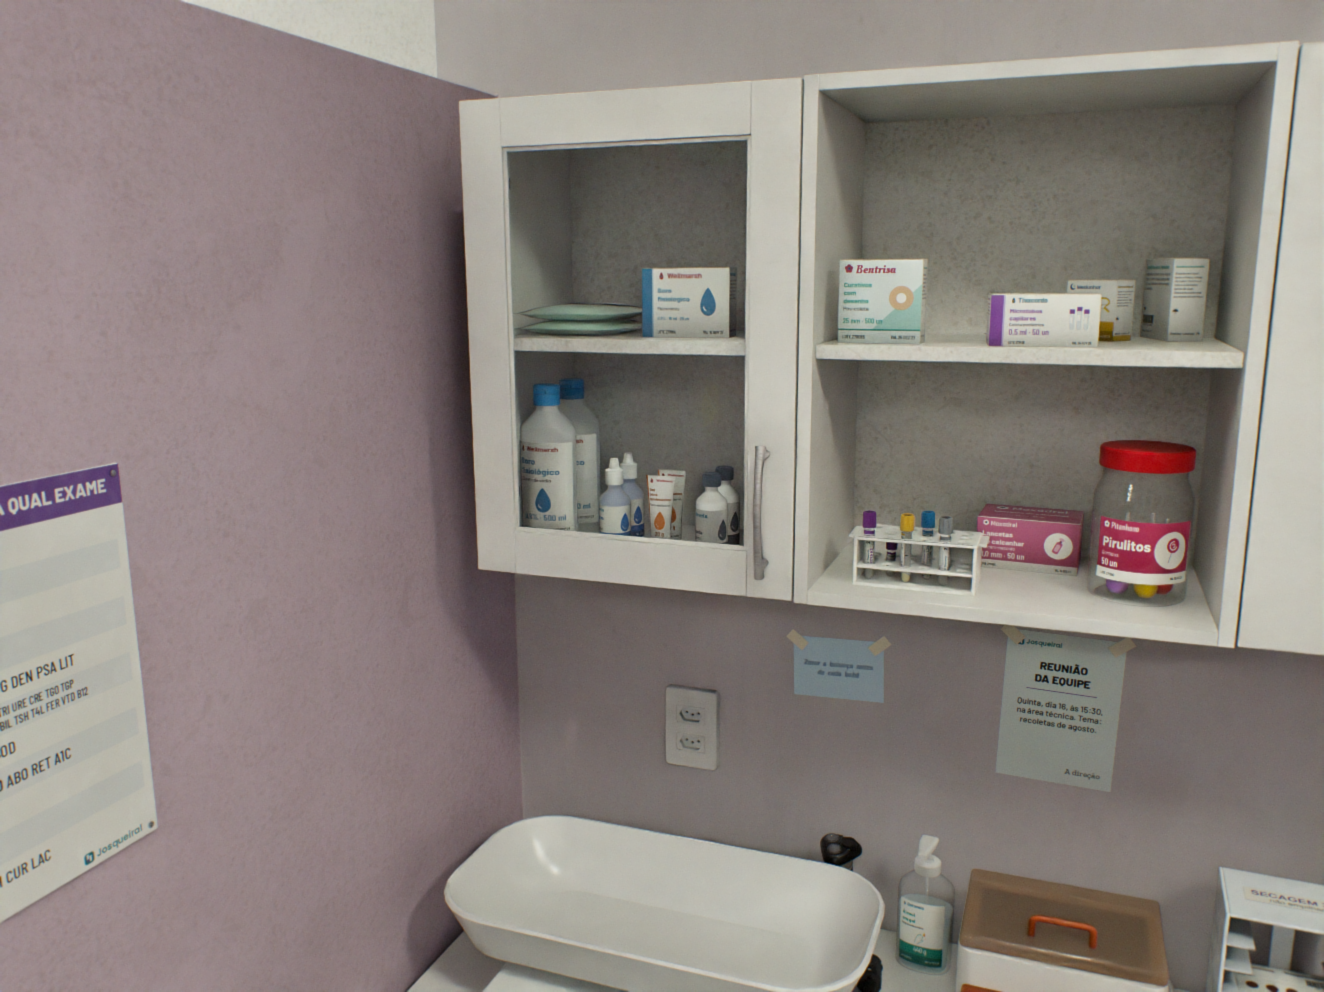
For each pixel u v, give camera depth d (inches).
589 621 65.95
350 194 49.75
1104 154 50.99
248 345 44.26
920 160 53.91
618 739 66.83
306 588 48.69
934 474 56.63
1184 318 47.68
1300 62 38.67
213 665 43.61
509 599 66.81
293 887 49.23
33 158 34.68
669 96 46.90
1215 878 55.85
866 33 53.96
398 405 54.41
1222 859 55.54
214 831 44.28
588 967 51.69
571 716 67.71
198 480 42.19
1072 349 43.59
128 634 39.31
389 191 52.52
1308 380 40.47
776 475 48.47
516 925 57.54
